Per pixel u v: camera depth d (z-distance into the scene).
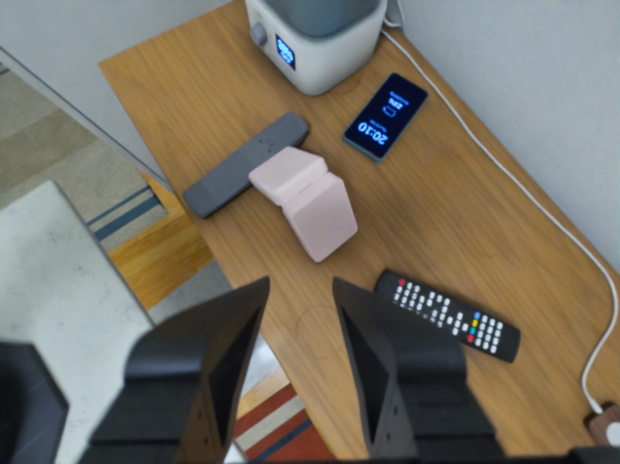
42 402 0.277
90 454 0.052
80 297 0.309
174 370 0.064
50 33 0.425
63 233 0.325
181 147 0.381
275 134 0.365
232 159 0.360
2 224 0.325
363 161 0.388
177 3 0.490
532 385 0.329
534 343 0.340
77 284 0.313
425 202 0.377
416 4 0.419
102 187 1.249
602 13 0.263
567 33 0.292
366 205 0.373
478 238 0.369
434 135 0.402
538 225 0.376
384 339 0.074
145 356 0.065
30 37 0.415
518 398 0.325
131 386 0.064
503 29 0.340
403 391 0.065
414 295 0.327
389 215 0.371
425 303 0.326
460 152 0.397
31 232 0.324
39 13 0.400
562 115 0.338
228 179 0.354
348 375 0.323
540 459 0.057
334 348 0.329
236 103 0.401
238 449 0.285
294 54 0.349
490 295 0.352
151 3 0.468
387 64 0.428
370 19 0.343
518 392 0.326
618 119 0.296
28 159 1.266
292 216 0.274
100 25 0.452
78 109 0.544
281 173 0.301
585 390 0.324
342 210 0.313
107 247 1.188
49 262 0.317
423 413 0.061
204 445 0.069
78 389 0.288
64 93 0.506
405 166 0.389
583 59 0.293
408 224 0.369
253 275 0.345
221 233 0.356
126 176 1.266
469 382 0.327
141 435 0.055
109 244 1.192
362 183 0.380
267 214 0.364
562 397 0.327
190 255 1.200
